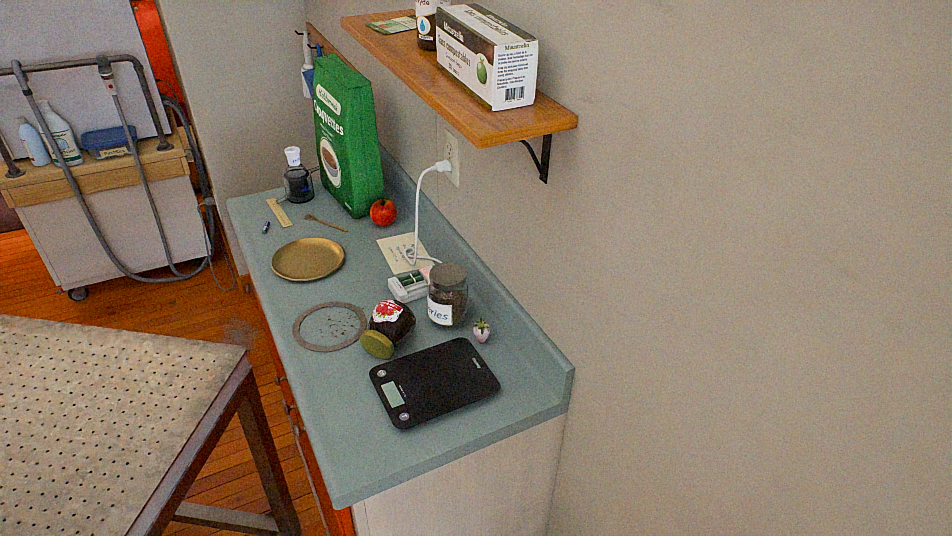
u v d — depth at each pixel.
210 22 1.984
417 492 1.042
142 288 2.632
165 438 1.083
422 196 1.501
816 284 0.578
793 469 0.669
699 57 0.628
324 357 1.178
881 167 0.494
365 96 1.398
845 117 0.509
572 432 1.136
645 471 0.944
